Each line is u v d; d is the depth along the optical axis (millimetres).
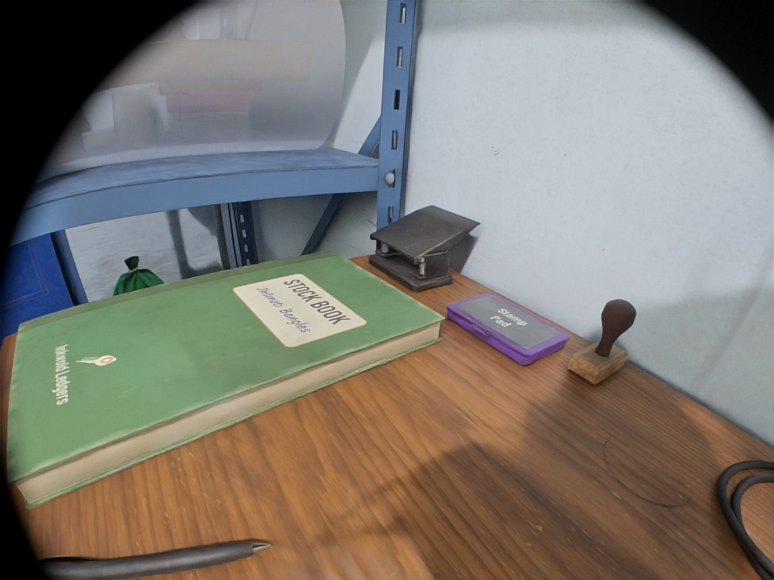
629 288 345
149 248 1549
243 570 164
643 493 222
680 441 263
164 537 171
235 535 178
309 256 423
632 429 270
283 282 361
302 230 909
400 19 418
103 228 1389
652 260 320
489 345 347
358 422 250
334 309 326
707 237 278
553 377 315
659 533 199
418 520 196
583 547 190
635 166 304
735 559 185
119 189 325
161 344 260
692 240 288
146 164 419
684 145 268
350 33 537
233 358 255
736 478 236
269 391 247
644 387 316
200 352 257
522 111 369
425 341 335
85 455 181
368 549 180
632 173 308
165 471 202
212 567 163
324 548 178
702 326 303
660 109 271
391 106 451
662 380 346
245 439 229
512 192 414
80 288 944
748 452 258
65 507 172
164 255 1605
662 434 268
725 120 237
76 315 282
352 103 592
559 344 343
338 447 231
